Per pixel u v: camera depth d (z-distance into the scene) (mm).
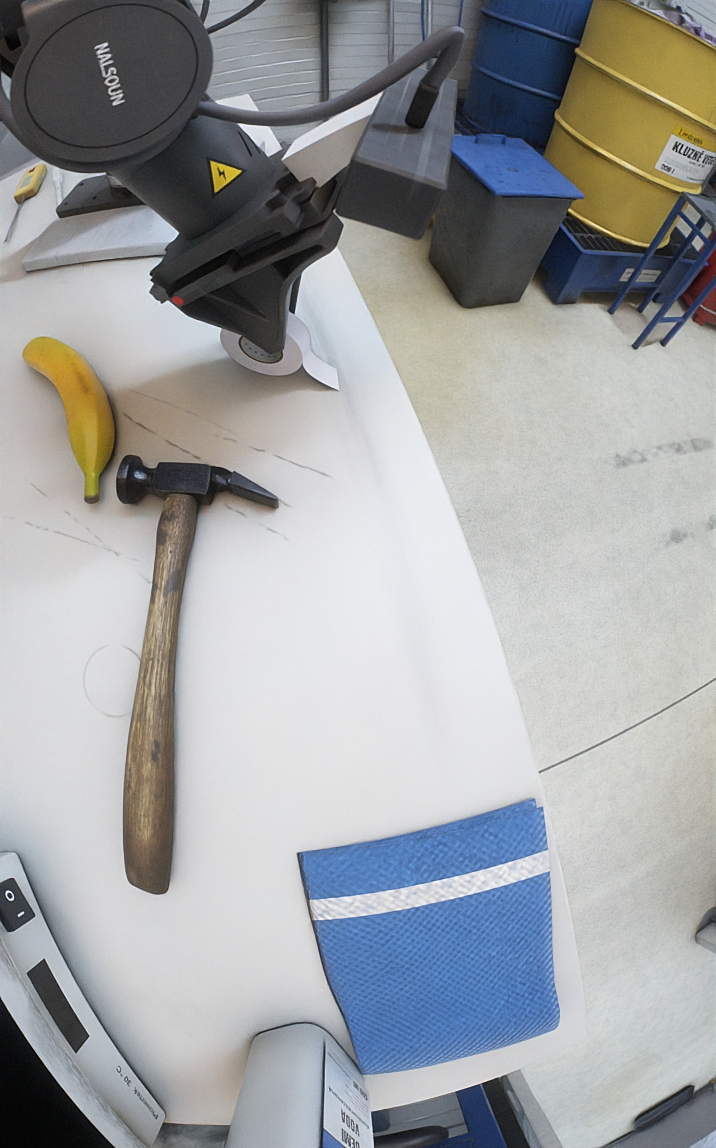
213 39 937
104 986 218
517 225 1034
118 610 277
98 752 258
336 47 1091
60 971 204
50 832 245
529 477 1268
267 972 227
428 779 256
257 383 312
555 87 957
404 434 303
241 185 152
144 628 275
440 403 1319
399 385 312
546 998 204
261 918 236
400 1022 209
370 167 103
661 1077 763
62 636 273
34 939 201
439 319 1394
